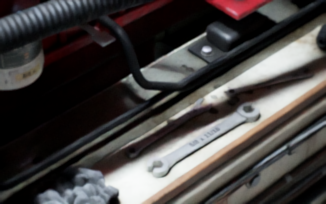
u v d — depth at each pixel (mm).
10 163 1188
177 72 1350
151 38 1511
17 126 1375
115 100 1295
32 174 1138
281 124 1262
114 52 1438
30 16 977
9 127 1362
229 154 1192
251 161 1234
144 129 1246
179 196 1148
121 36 1187
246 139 1206
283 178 1340
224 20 1383
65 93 1418
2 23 960
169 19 1501
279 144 1272
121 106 1284
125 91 1312
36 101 1376
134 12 1363
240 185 1224
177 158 1189
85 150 1210
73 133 1237
